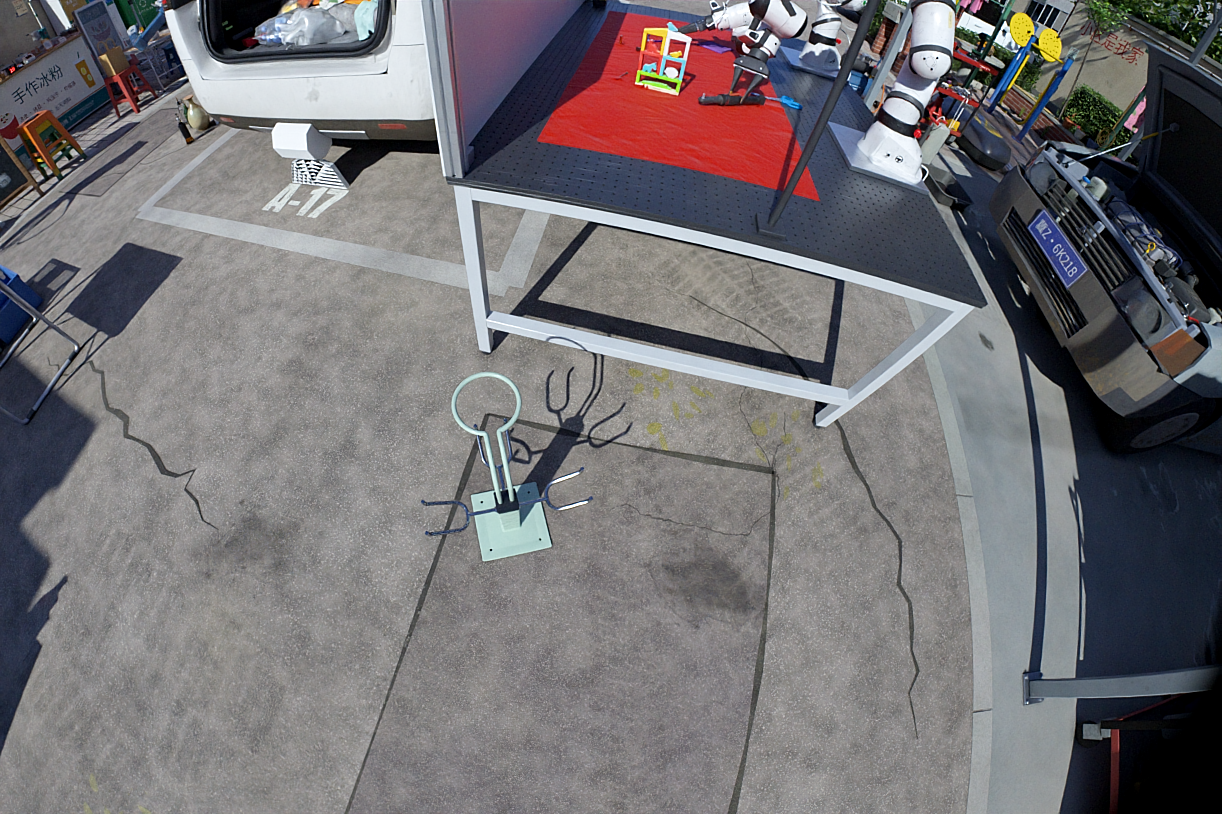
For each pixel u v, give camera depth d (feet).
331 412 4.377
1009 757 1.582
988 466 3.661
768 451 4.080
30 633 2.332
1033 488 3.361
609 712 2.635
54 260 6.031
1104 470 3.245
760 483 3.863
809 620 2.968
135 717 2.154
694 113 3.626
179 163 7.931
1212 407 1.879
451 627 3.097
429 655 2.935
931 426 4.098
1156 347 2.367
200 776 1.964
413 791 2.182
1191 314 2.221
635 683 2.780
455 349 4.918
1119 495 2.948
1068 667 1.912
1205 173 2.049
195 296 5.414
